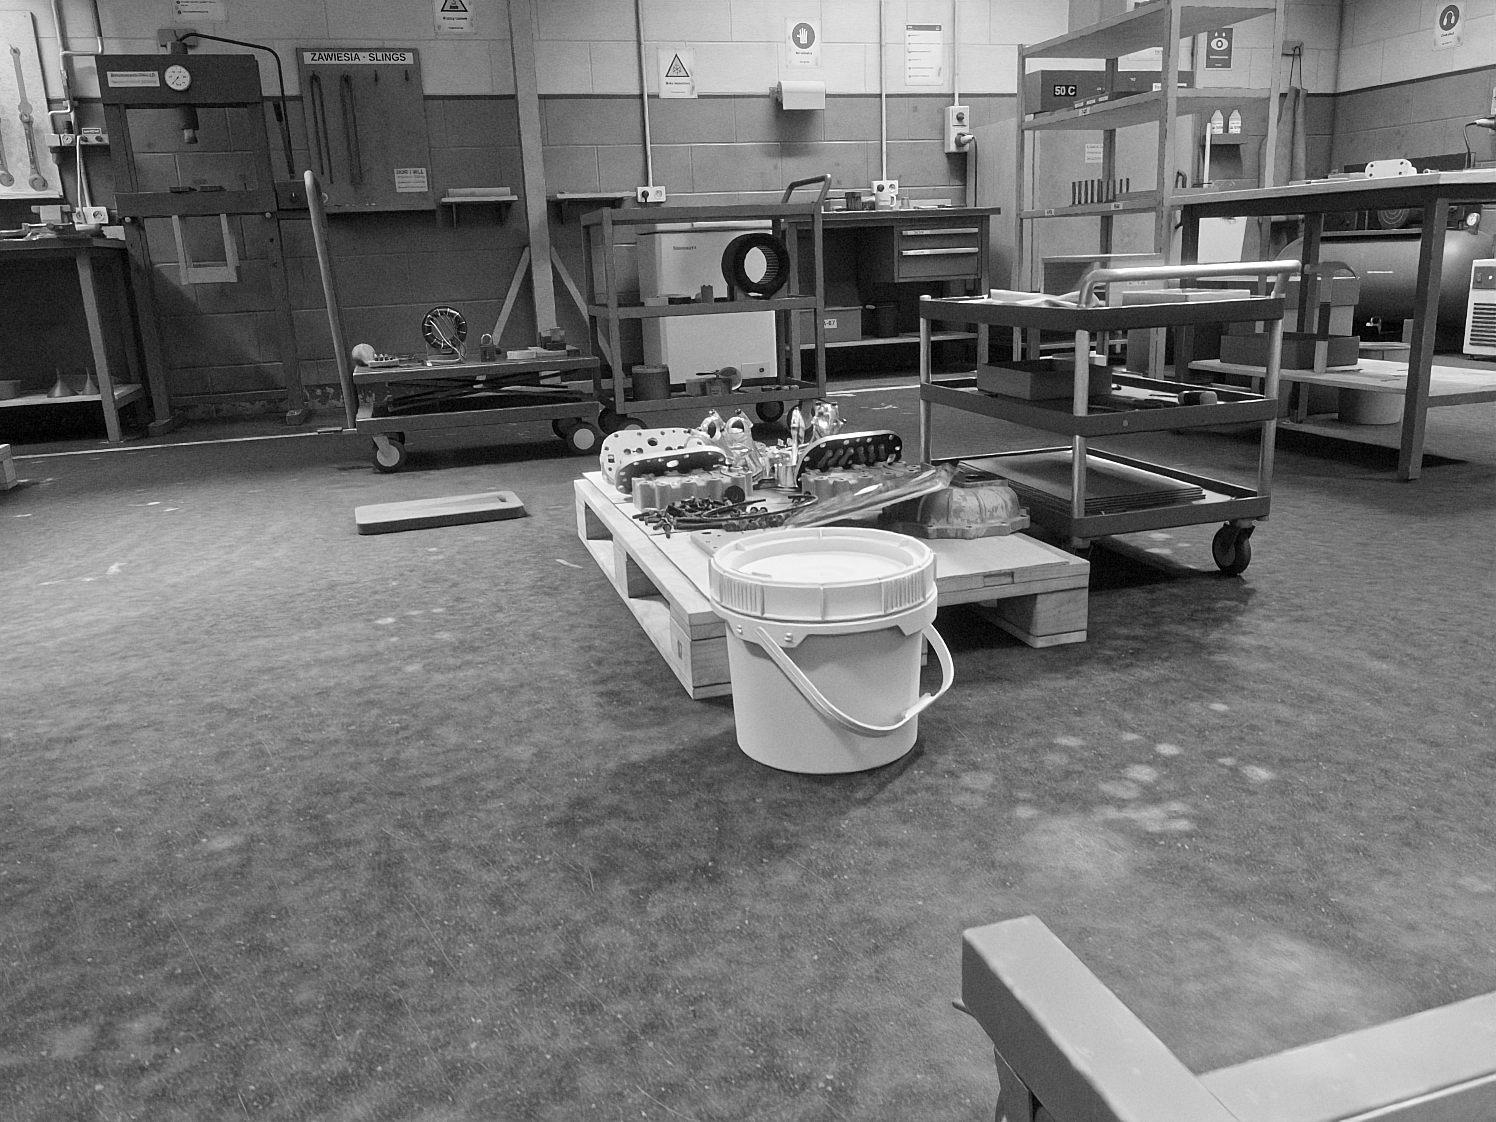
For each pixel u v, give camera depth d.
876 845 1.334
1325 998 1.032
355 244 5.713
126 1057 1.022
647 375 4.138
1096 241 5.977
